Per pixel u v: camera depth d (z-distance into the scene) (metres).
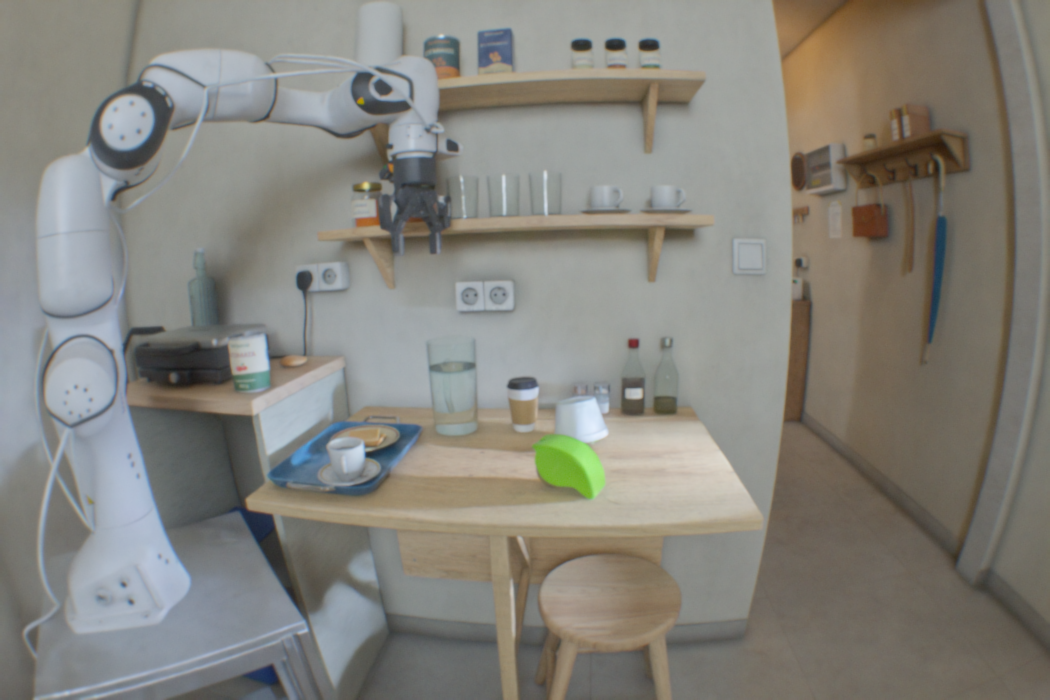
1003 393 1.138
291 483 0.707
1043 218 0.918
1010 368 1.107
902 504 1.765
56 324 0.455
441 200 0.856
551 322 1.128
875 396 2.092
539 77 0.871
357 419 1.105
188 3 1.050
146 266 1.213
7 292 0.785
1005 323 1.179
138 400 0.837
